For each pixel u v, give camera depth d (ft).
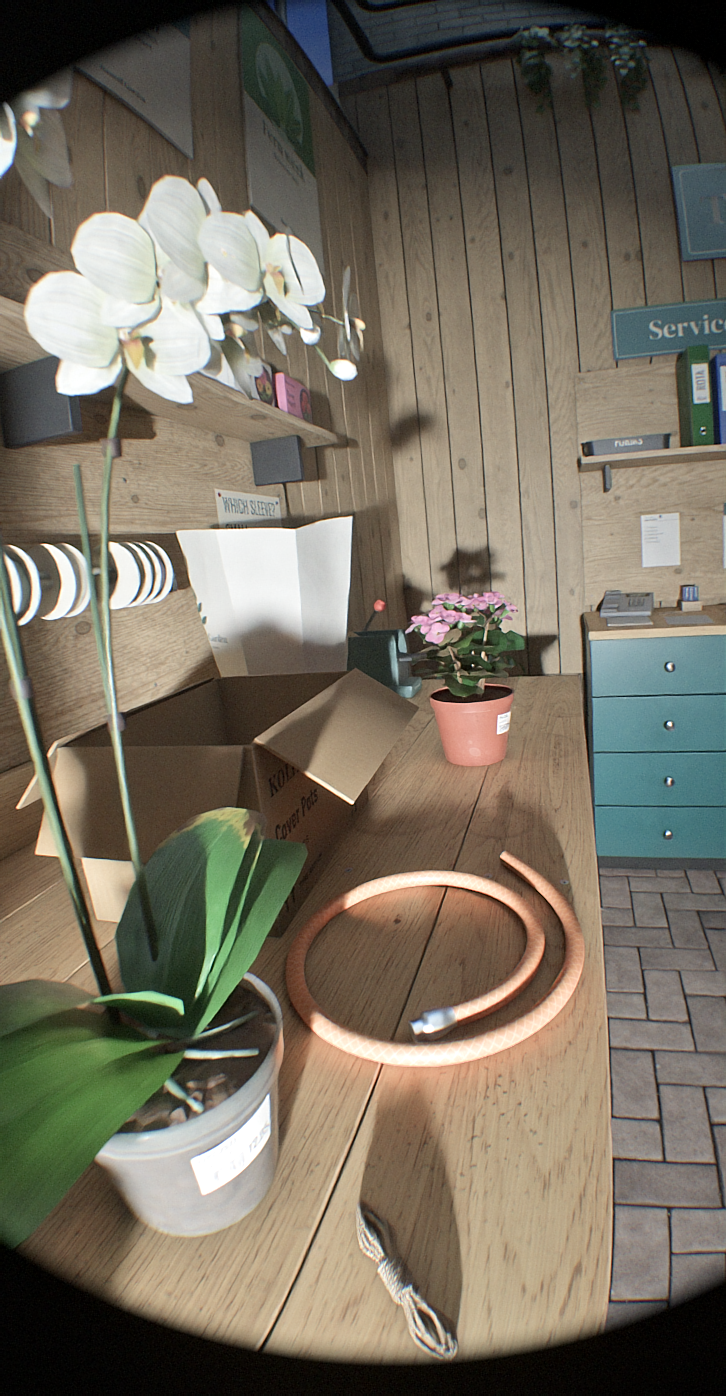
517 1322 0.686
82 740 1.845
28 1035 0.737
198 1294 0.750
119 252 0.719
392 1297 0.749
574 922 1.579
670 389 7.451
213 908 0.981
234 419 3.792
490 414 8.195
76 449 2.874
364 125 7.736
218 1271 0.796
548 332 7.765
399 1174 0.968
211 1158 0.809
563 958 1.512
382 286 8.199
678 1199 3.237
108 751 1.690
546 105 6.998
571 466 8.060
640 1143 3.696
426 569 8.899
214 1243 0.847
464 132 7.427
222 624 3.209
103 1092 0.751
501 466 8.304
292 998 1.409
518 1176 0.942
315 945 1.665
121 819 1.593
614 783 6.875
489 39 6.723
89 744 1.874
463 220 7.770
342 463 6.664
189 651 3.757
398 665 4.508
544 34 6.189
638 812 6.869
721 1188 3.258
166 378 0.803
